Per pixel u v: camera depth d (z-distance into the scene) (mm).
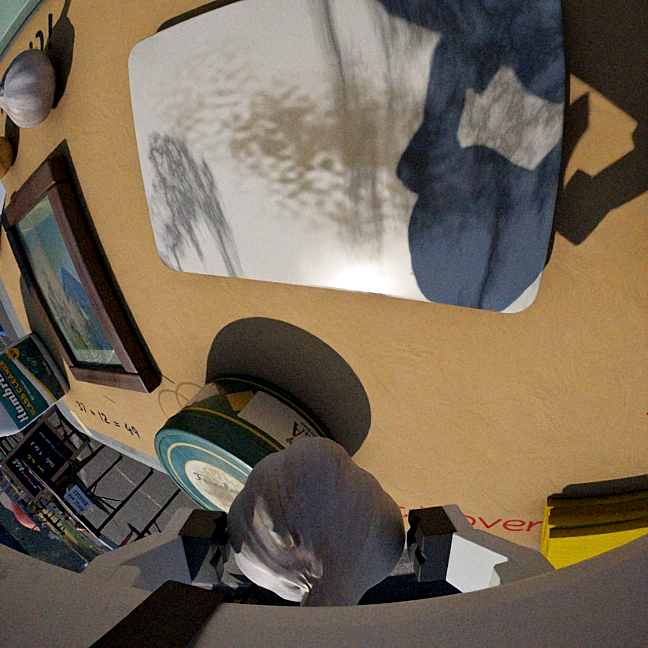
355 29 102
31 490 2510
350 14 99
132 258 230
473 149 110
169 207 174
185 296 226
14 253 286
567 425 163
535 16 77
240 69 124
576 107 98
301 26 107
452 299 141
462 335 164
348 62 109
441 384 182
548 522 176
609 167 103
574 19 80
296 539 80
